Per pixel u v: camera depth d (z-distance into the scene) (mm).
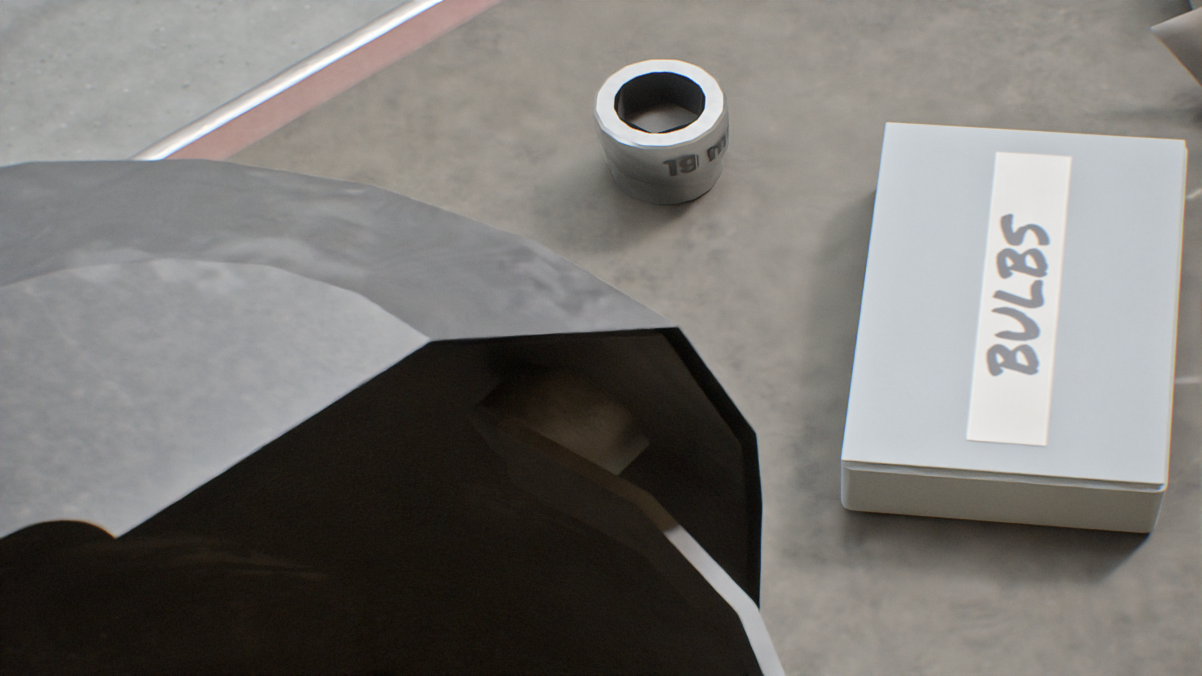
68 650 607
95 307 361
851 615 637
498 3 747
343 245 380
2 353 358
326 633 608
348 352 355
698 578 446
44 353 357
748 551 488
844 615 637
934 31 727
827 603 639
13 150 1861
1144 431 623
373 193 408
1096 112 710
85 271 365
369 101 727
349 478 546
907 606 637
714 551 490
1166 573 637
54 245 377
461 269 383
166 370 354
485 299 376
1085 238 652
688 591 459
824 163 706
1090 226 654
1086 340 637
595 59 729
